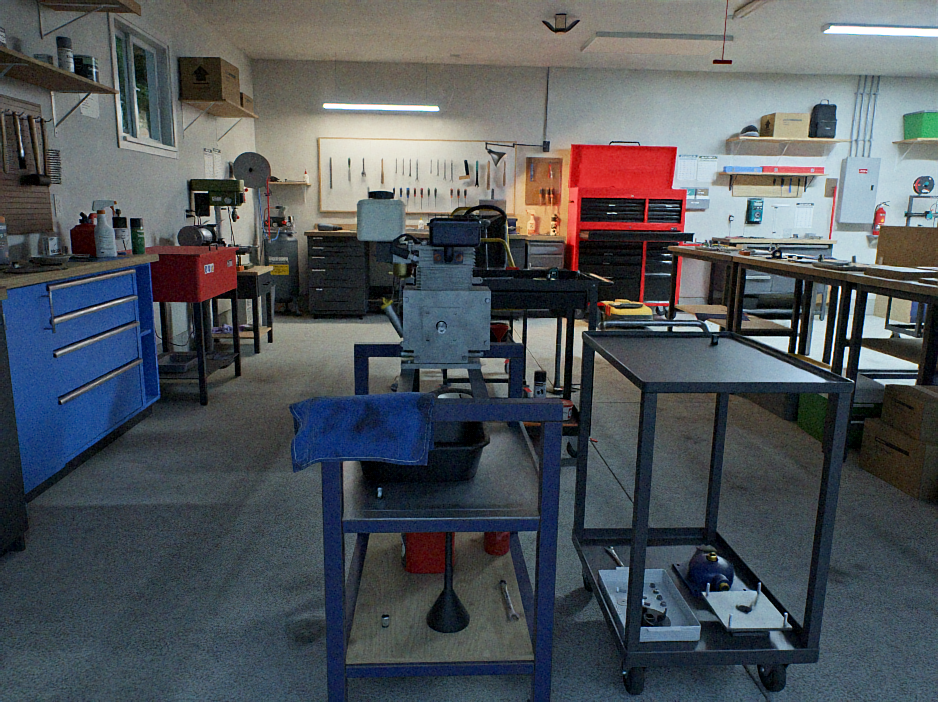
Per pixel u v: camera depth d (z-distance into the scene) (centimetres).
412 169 753.9
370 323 702.8
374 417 138.8
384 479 162.3
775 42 621.8
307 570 222.6
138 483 289.9
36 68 290.3
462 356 166.3
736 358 174.0
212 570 221.7
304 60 728.4
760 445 350.3
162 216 488.5
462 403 140.0
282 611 199.8
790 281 757.7
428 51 679.2
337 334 638.8
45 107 340.3
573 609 203.2
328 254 707.3
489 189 759.2
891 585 219.2
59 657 178.0
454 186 759.8
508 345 201.6
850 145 776.5
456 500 153.4
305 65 729.4
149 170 465.6
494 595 177.0
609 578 190.2
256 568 223.3
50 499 272.9
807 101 764.3
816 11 525.4
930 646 188.4
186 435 351.4
